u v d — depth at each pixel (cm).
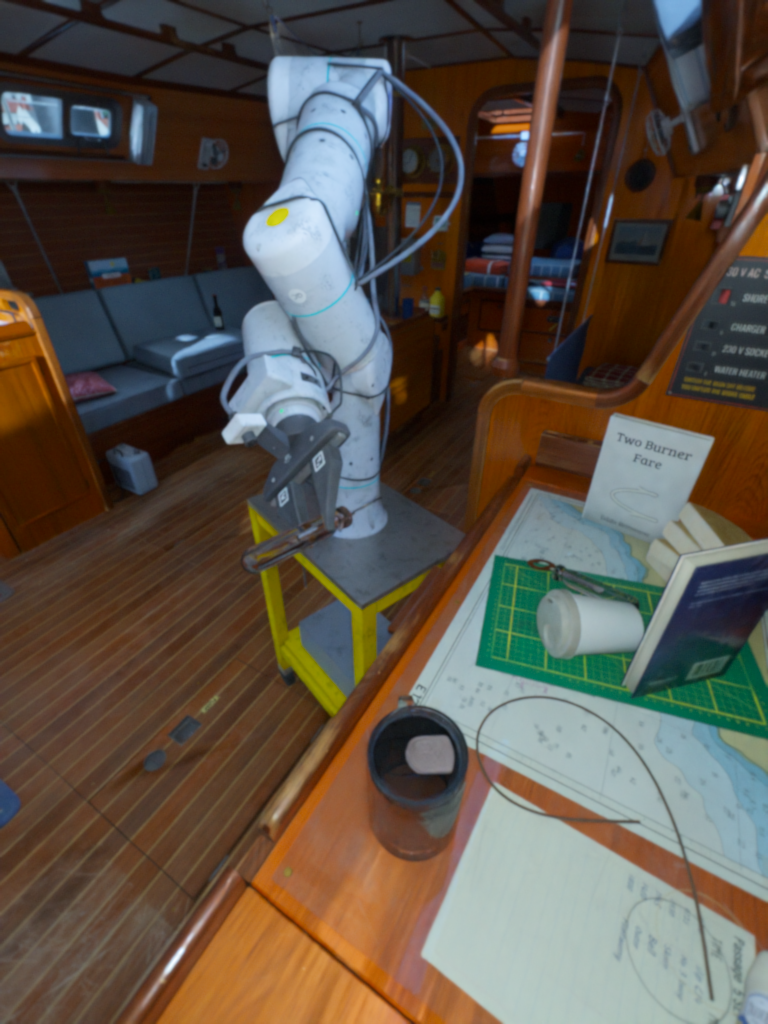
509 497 98.0
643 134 236.9
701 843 46.1
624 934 40.5
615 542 85.4
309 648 138.7
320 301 55.8
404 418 299.3
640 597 73.2
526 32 187.3
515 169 408.1
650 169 241.4
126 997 96.4
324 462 52.6
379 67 67.2
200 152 293.7
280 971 38.6
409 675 62.1
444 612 71.4
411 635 65.9
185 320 338.7
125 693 154.6
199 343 300.7
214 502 249.1
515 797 49.6
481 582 76.8
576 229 518.1
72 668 162.8
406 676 62.0
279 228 50.4
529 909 41.9
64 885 111.9
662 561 74.9
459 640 66.9
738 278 75.3
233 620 180.7
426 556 98.9
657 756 53.2
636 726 56.1
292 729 144.2
